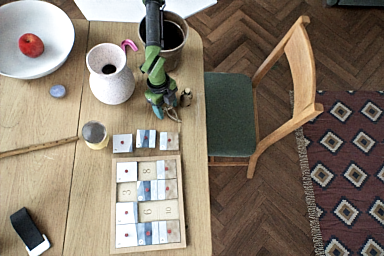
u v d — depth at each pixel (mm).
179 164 1027
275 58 1342
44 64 1118
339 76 2129
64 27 1149
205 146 1071
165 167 1006
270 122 1960
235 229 1706
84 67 1142
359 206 1806
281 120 1971
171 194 987
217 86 1488
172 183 1000
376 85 2128
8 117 1048
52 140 1032
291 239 1712
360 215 1787
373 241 1741
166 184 998
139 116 1090
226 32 2185
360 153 1927
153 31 903
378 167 1904
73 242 927
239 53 2130
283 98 2030
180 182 1006
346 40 2245
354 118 2013
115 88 992
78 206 964
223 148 1380
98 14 1312
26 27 1157
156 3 922
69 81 1115
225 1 2285
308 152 1904
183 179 1022
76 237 932
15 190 966
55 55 1132
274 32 2220
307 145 1920
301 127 1965
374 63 2192
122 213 954
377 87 2121
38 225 935
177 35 1133
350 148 1934
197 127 1094
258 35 2199
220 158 1845
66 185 984
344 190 1833
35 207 953
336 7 2351
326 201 1800
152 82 940
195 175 1031
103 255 921
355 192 1834
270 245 1692
